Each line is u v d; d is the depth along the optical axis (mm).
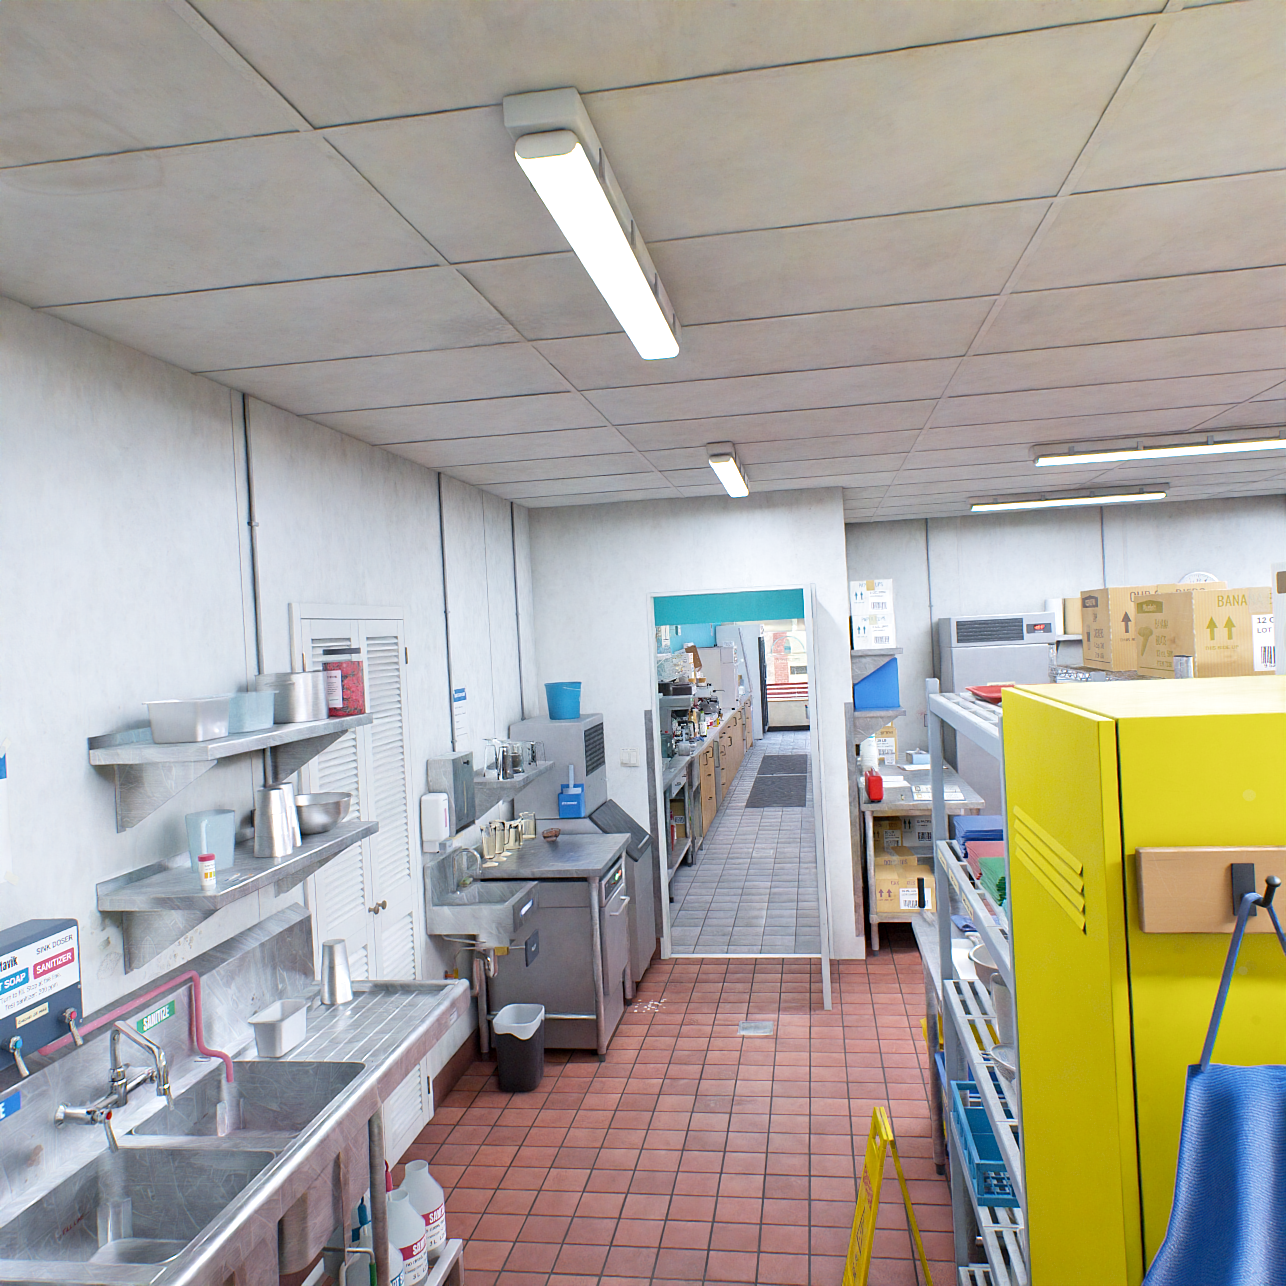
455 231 2047
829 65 1502
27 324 2358
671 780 7657
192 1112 2642
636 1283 3246
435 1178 3938
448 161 1749
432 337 2747
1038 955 1556
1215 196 2079
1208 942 1148
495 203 1926
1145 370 3573
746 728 15985
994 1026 2571
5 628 2248
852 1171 3835
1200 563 8117
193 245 2056
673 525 6340
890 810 6833
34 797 2307
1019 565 8326
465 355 2937
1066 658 8285
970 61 1523
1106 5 1403
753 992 5750
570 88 1524
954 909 6295
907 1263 3279
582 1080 4726
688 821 8823
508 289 2400
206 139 1637
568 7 1340
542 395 3445
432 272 2266
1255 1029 1142
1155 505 8160
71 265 2131
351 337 2712
